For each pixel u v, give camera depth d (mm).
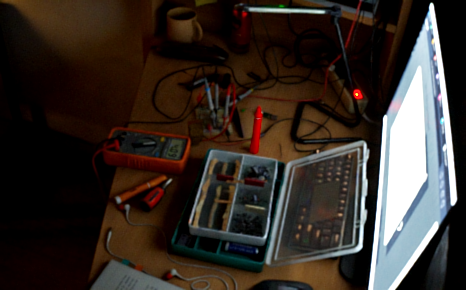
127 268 910
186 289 894
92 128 2117
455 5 1367
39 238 1848
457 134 612
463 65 1474
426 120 760
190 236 965
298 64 1507
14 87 2103
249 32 1498
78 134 2167
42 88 2056
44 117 2164
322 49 1567
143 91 1359
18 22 1868
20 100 2143
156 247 964
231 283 909
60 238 1857
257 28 1586
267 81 1427
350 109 1320
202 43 1573
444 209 558
